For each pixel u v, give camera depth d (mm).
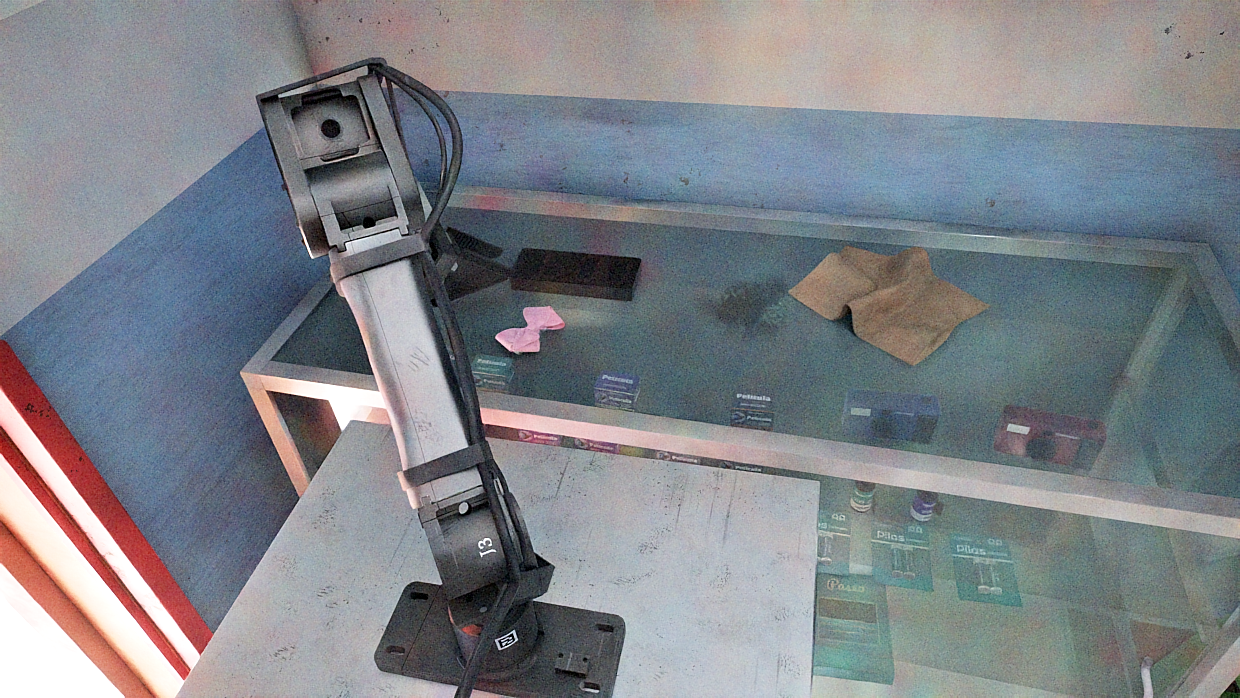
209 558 1100
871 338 917
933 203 1075
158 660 1097
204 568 1093
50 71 791
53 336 831
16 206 775
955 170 1039
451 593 555
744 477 754
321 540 731
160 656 1050
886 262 1023
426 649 632
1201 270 973
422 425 563
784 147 1077
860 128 1034
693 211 1148
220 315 1062
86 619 1062
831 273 982
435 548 545
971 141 1010
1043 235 1049
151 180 927
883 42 961
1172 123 938
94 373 885
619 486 756
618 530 718
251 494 1172
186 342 1010
